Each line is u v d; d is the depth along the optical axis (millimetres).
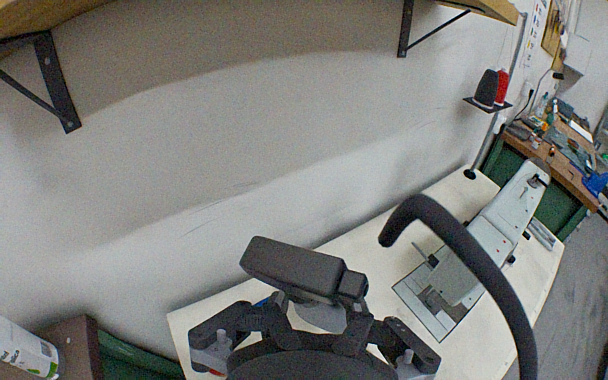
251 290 517
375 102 426
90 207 250
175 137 276
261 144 357
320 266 126
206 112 280
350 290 116
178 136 277
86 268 291
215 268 478
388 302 497
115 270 332
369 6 288
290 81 315
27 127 141
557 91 1932
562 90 1855
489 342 393
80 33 134
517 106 1012
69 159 200
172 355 644
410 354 103
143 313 438
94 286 319
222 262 478
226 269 500
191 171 319
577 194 635
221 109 289
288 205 478
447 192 767
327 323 209
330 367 63
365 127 455
